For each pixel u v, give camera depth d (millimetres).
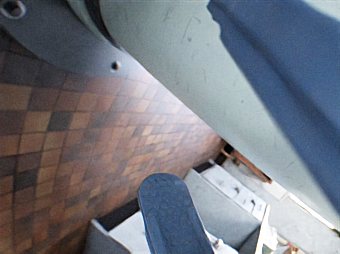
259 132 184
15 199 187
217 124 203
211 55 144
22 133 163
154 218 73
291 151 188
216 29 133
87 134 336
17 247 214
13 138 149
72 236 441
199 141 1284
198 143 1294
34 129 184
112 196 617
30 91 148
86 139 341
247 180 2379
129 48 163
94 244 549
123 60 279
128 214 742
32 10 82
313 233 2688
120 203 715
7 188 163
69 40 149
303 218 2608
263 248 1800
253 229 1729
